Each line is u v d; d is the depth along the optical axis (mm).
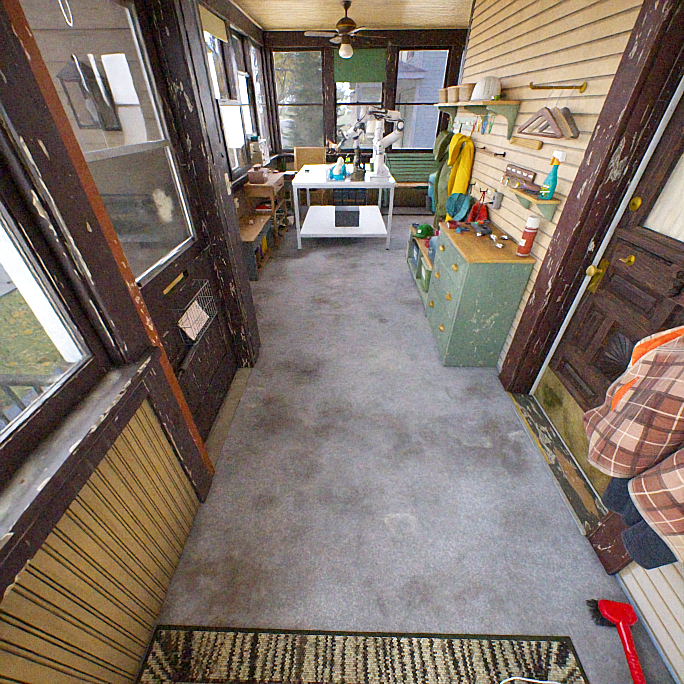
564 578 1355
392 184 4011
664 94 1247
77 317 918
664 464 869
